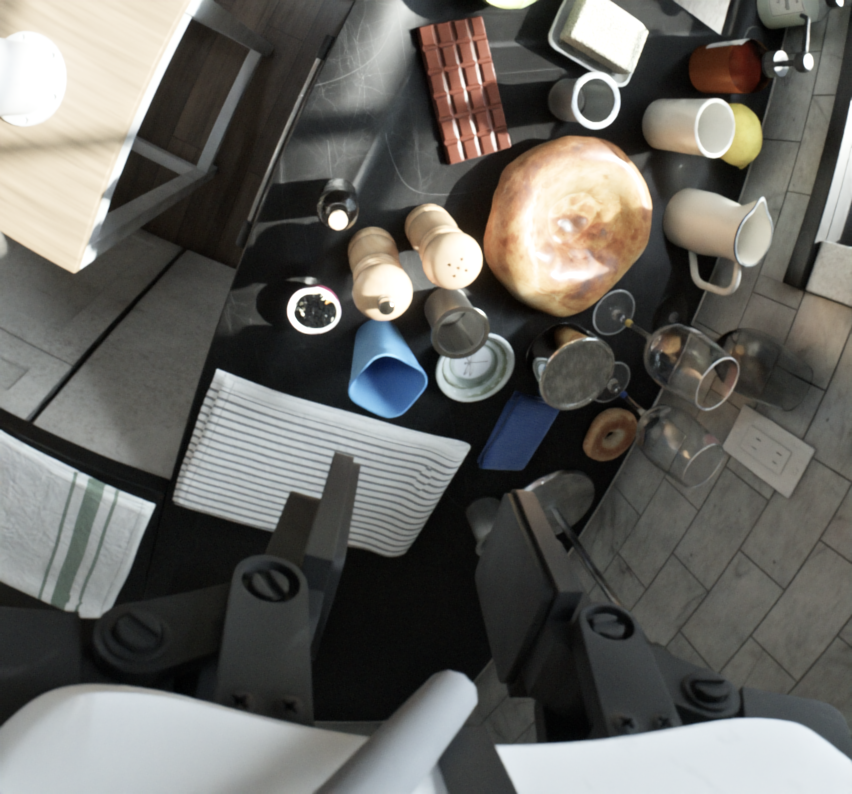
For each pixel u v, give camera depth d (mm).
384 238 428
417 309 470
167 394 542
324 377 431
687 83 605
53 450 309
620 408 547
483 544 435
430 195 480
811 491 330
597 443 519
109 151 468
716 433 473
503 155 509
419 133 478
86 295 647
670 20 597
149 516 338
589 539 523
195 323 771
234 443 384
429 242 372
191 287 893
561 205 512
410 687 424
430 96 483
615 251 525
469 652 466
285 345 419
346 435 427
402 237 468
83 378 462
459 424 481
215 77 1191
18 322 466
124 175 1085
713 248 504
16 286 536
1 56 338
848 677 164
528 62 522
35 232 423
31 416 348
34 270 606
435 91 477
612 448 526
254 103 1229
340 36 452
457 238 366
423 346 471
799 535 308
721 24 681
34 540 268
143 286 784
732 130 503
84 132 456
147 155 1004
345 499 69
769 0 634
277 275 421
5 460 275
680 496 457
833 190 492
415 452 453
